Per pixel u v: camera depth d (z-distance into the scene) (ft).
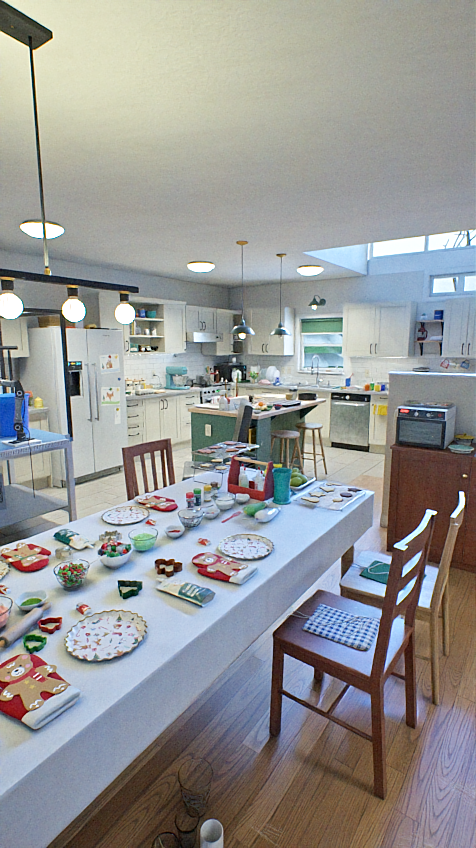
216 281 24.283
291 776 5.467
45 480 16.446
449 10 4.554
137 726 3.666
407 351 20.619
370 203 10.824
